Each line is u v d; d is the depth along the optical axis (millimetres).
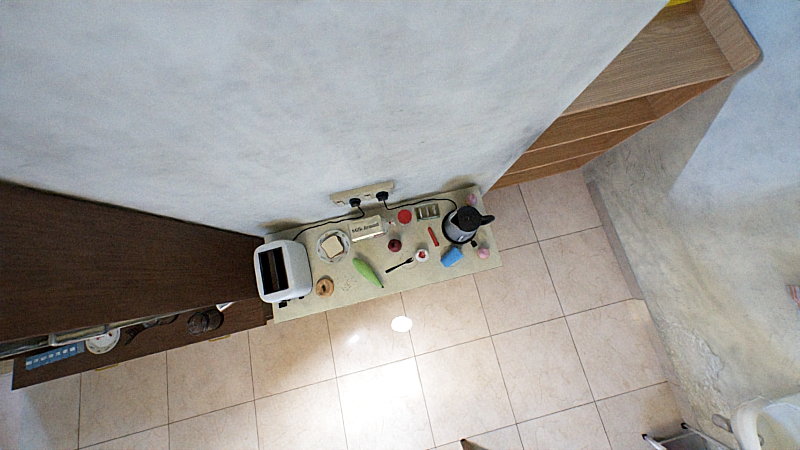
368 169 863
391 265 1263
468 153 938
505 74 561
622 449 1807
